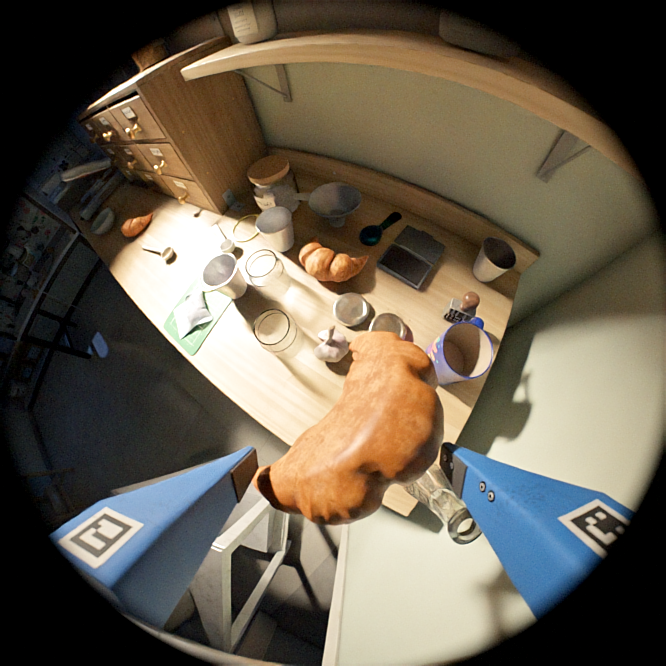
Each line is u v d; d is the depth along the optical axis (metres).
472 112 0.224
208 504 0.064
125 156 0.455
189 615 0.292
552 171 0.201
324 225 0.489
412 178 0.412
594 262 0.271
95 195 0.659
